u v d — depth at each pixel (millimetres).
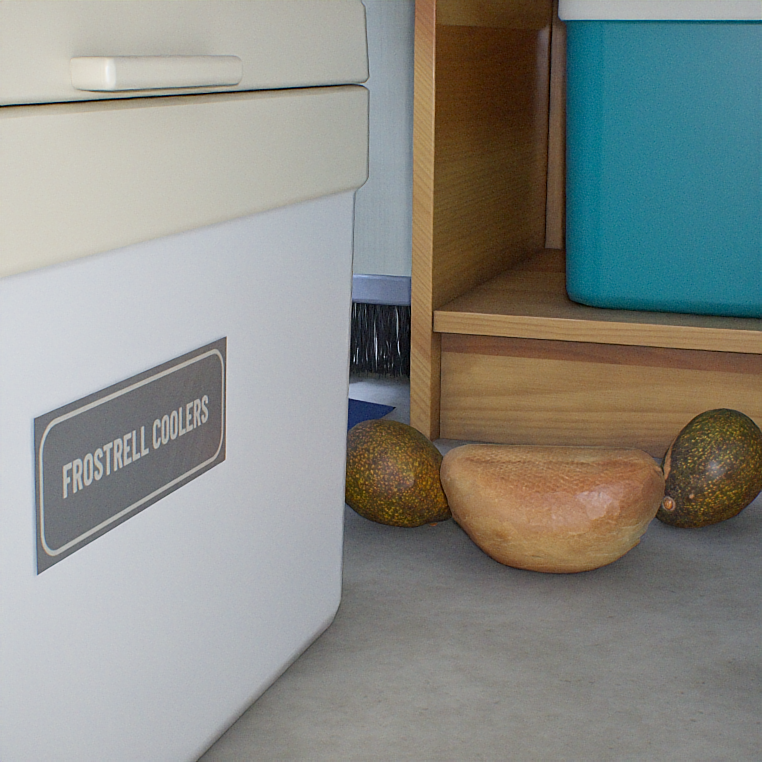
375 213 1782
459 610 939
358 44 832
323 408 845
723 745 760
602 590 975
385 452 1067
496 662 860
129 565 634
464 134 1355
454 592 970
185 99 636
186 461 676
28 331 540
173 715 692
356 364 1563
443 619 924
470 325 1293
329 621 897
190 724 712
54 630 579
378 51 1742
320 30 777
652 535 1086
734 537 1083
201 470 692
